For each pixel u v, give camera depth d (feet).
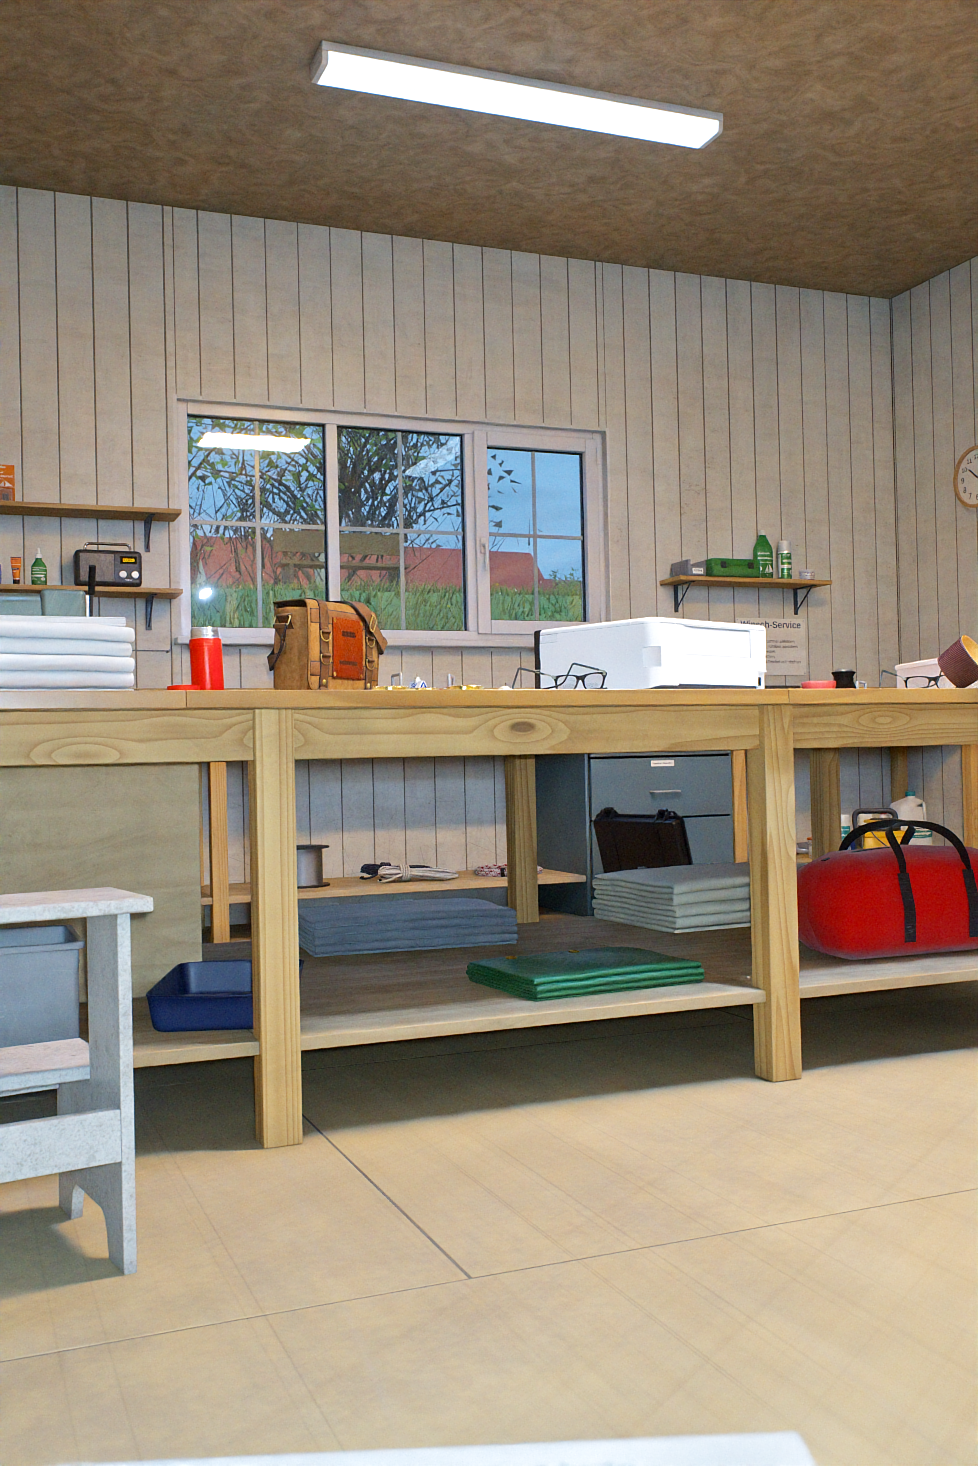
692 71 15.032
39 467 17.632
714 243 20.130
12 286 17.554
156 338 18.229
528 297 20.294
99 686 7.643
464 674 19.789
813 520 22.126
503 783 19.986
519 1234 6.244
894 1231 6.162
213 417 18.734
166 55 14.440
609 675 9.125
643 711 8.739
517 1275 5.743
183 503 18.462
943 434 21.623
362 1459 1.525
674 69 14.979
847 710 9.333
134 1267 5.867
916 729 9.549
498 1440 4.360
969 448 20.902
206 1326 5.296
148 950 9.322
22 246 17.609
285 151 16.775
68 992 7.791
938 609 21.807
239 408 18.776
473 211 18.749
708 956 10.593
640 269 21.022
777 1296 5.459
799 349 22.093
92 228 17.947
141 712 7.555
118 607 17.971
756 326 21.795
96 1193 6.191
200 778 18.066
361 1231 6.325
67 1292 5.670
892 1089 8.734
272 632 18.887
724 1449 1.528
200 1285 5.714
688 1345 5.026
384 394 19.415
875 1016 11.122
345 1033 7.957
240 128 16.140
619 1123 8.081
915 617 22.321
